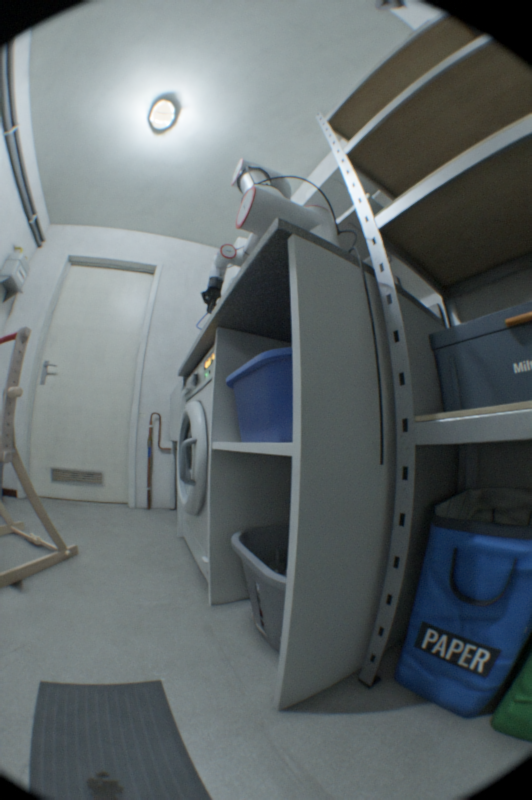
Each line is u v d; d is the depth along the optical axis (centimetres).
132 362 183.1
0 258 94.3
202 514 79.9
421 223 36.6
